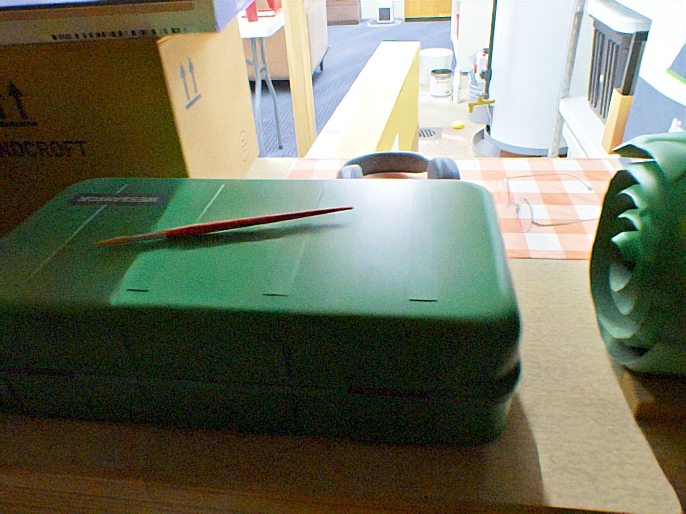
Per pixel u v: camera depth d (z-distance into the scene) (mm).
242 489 414
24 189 689
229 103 791
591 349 502
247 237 456
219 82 748
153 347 388
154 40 570
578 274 601
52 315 390
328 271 407
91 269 427
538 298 569
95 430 454
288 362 378
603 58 1682
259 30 2338
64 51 583
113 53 577
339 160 906
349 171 691
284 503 416
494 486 391
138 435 447
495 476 398
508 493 386
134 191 545
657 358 402
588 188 762
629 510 370
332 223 468
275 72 3798
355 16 6066
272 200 512
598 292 510
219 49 746
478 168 849
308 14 3627
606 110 1656
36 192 690
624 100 1446
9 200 702
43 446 443
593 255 519
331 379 380
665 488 382
